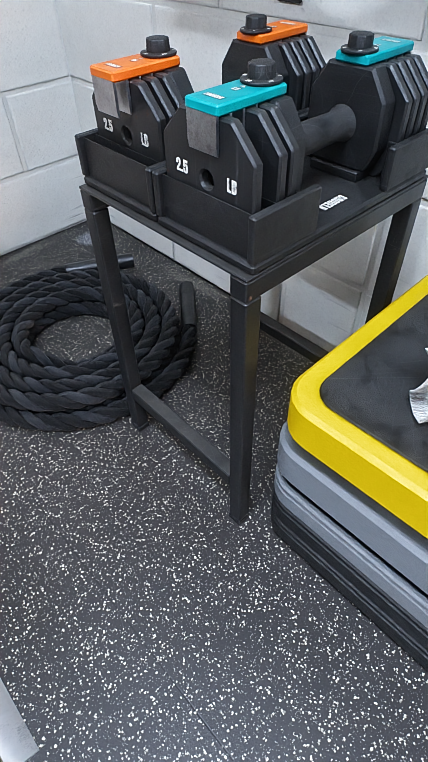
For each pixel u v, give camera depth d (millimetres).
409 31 671
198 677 678
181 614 737
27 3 1183
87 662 694
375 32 705
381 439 525
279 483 713
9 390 989
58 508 867
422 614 598
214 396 1048
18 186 1397
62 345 1177
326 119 542
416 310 679
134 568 788
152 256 1449
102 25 1134
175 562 793
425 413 533
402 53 552
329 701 654
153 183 526
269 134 434
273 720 641
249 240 457
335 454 554
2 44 1191
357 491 599
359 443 526
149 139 537
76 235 1547
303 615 731
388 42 554
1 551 814
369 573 644
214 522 841
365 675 674
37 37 1235
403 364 604
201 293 1312
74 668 689
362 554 632
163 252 1444
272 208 452
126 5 1044
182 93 536
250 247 461
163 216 550
